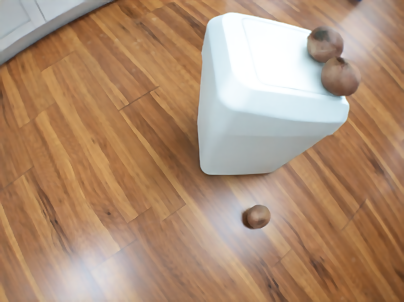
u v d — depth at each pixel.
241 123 0.414
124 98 0.904
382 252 0.662
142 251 0.708
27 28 0.897
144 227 0.734
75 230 0.732
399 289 0.601
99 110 0.888
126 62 0.969
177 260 0.697
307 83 0.381
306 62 0.403
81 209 0.757
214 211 0.748
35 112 0.896
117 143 0.837
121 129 0.856
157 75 0.939
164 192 0.773
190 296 0.657
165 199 0.765
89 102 0.902
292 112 0.384
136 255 0.704
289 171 0.787
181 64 0.958
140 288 0.668
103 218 0.746
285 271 0.671
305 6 1.129
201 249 0.707
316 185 0.766
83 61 0.982
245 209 0.747
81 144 0.839
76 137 0.850
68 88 0.931
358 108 0.879
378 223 0.703
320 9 1.127
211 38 0.428
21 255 0.699
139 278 0.679
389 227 0.693
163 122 0.863
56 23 1.046
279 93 0.363
